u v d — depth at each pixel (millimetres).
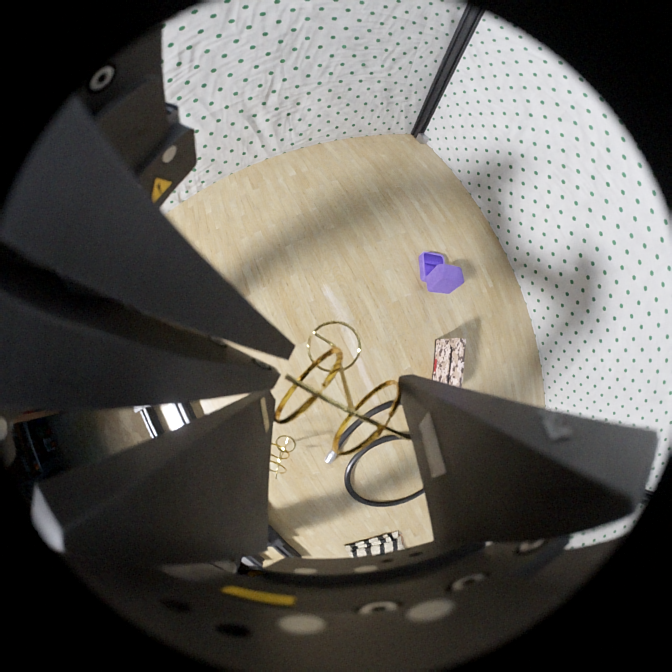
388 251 398
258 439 69
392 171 414
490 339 400
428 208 411
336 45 108
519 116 126
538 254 312
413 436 75
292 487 360
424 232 406
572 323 268
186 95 118
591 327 209
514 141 190
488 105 166
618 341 130
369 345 385
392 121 370
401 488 370
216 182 389
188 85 99
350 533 356
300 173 400
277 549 314
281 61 129
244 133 287
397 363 385
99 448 1072
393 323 389
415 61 143
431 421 57
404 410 87
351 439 373
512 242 377
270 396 92
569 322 277
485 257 413
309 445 368
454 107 247
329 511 359
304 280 385
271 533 313
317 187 399
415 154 424
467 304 401
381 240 398
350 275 390
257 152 363
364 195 404
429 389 62
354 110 313
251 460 59
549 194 198
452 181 424
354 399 378
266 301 380
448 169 428
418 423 69
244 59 97
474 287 405
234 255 381
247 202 390
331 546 350
